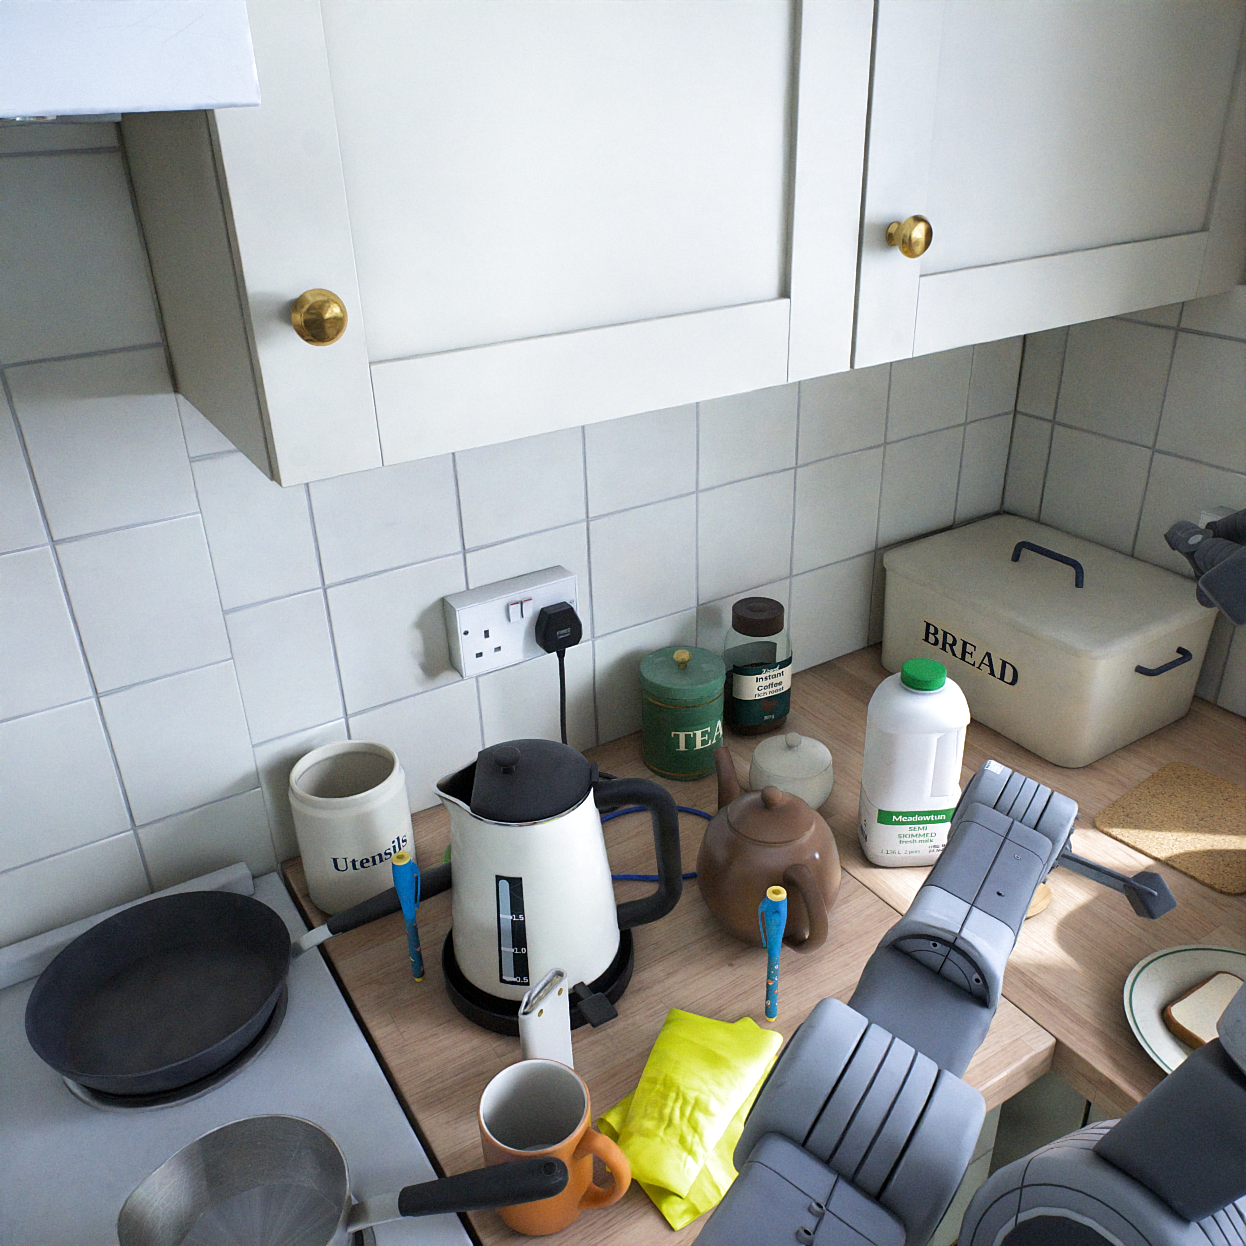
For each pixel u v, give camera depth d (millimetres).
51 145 824
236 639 1051
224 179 623
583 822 915
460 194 705
